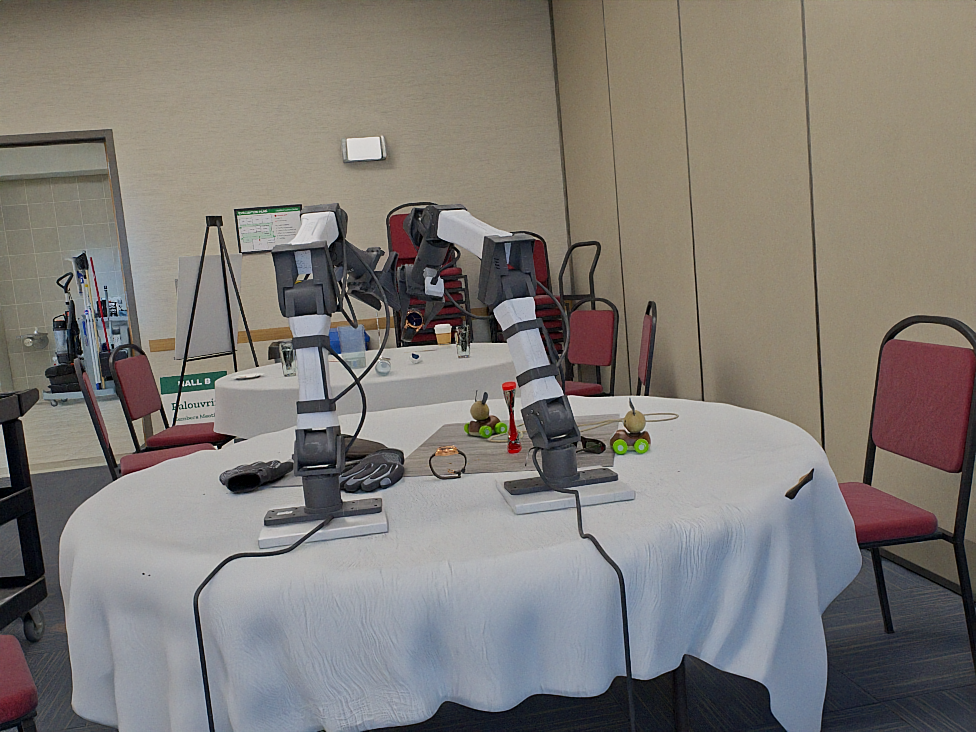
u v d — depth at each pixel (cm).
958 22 253.6
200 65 611.3
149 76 606.2
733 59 386.9
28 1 588.5
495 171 654.6
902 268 289.9
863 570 310.9
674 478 165.7
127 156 608.6
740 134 388.1
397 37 633.0
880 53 289.0
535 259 632.8
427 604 120.2
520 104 653.2
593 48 567.8
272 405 370.9
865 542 214.0
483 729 227.3
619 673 128.1
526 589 121.2
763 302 384.2
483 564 123.4
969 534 272.3
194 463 220.2
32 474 628.9
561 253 669.5
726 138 401.4
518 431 222.3
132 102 605.8
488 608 120.0
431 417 259.4
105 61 600.3
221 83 614.9
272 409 371.0
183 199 617.7
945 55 260.1
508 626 120.5
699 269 445.5
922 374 230.1
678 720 170.5
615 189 555.8
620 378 586.6
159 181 613.8
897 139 285.3
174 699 132.2
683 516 140.9
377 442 210.1
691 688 238.7
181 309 521.8
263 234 628.8
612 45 533.1
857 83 302.6
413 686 120.3
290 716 128.9
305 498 154.0
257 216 626.8
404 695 120.4
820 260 336.9
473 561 124.1
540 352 163.0
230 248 626.4
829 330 336.0
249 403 378.3
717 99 406.0
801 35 332.9
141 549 144.1
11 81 591.2
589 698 238.3
